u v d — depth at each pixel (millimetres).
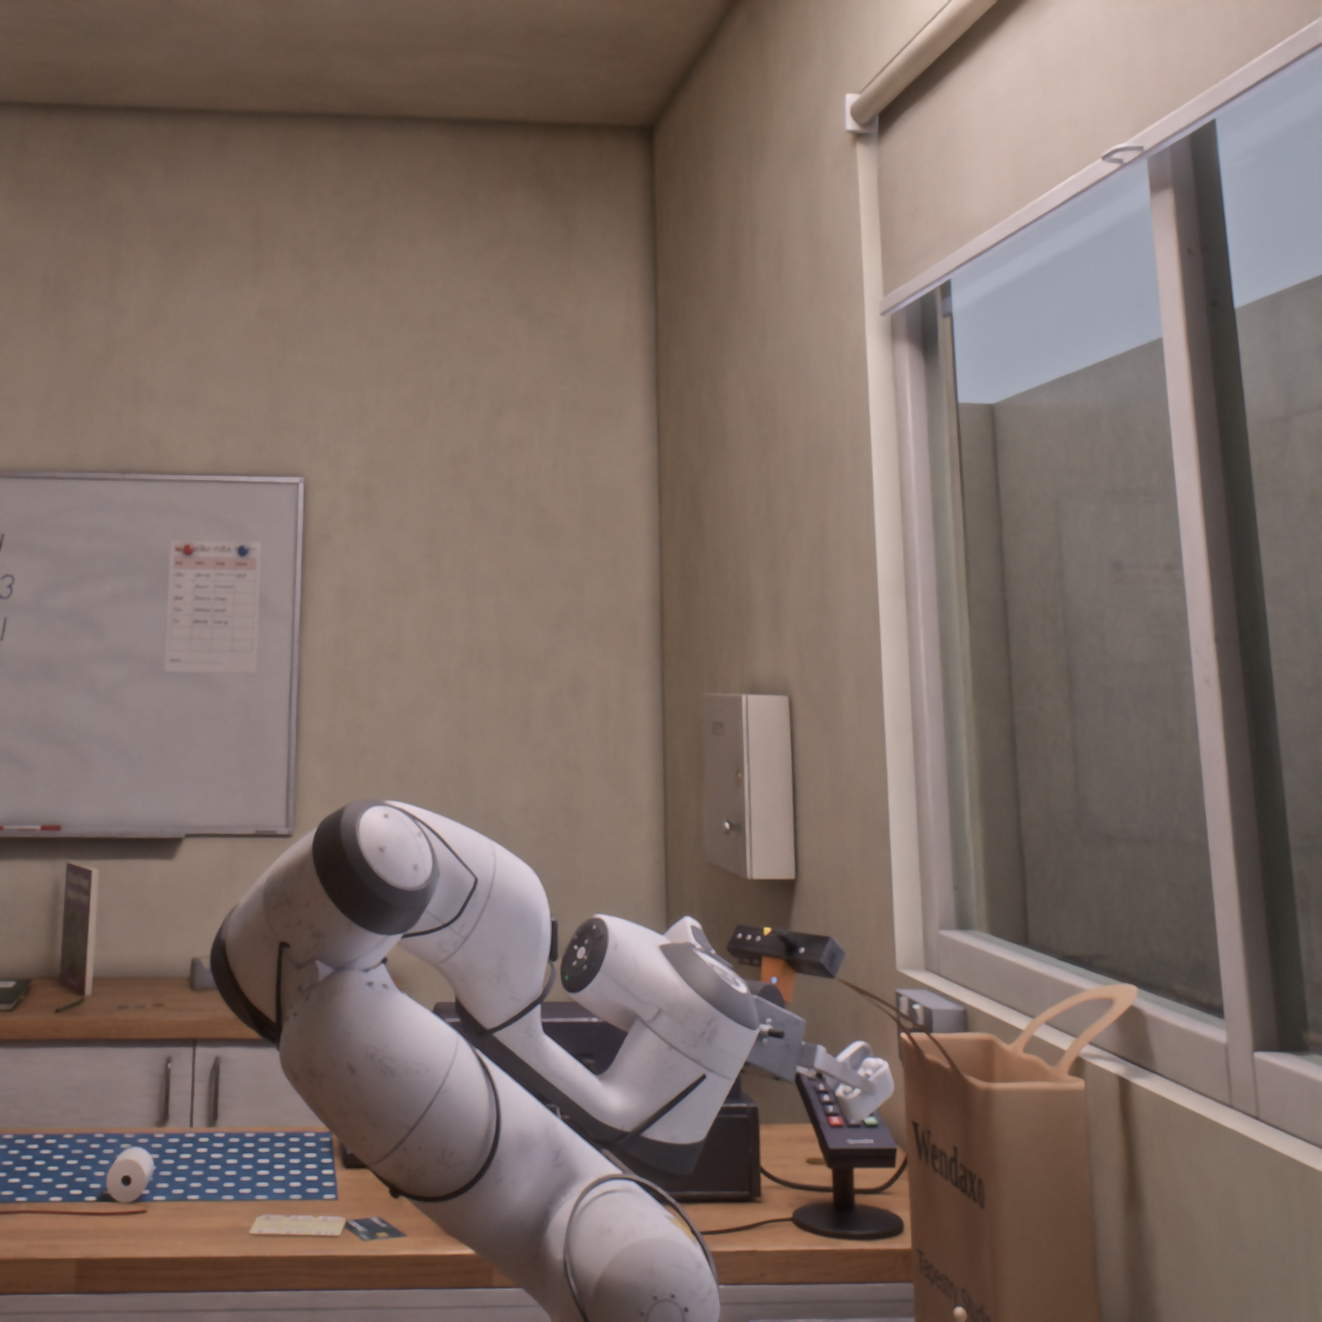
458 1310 2030
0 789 4090
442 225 4521
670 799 4141
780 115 3383
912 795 2653
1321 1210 1525
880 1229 2119
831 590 2964
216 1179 2325
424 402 4403
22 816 4080
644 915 4143
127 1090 3523
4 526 4239
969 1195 1843
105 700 4158
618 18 3873
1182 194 1936
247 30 3973
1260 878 1760
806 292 3169
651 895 4155
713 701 3383
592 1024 2314
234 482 4308
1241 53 1761
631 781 4216
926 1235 1956
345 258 4479
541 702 4245
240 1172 2360
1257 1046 1719
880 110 2824
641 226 4563
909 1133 2013
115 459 4307
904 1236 2122
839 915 2863
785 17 3371
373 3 3805
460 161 4567
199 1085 3536
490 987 1501
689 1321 1244
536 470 4383
